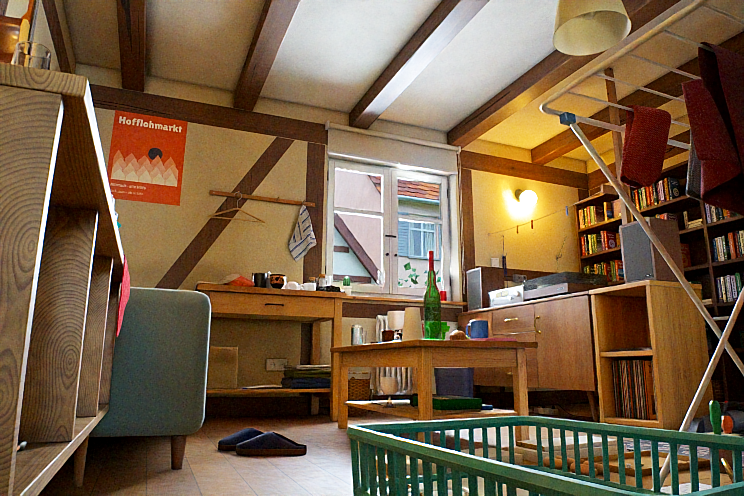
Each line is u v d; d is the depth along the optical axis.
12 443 0.424
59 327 0.818
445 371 3.571
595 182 5.275
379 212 4.464
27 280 0.453
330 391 3.391
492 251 4.716
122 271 1.458
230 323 3.707
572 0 2.207
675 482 0.698
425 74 3.833
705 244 4.105
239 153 3.990
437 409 2.262
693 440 0.680
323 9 3.124
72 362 0.815
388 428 0.845
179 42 3.438
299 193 4.113
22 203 0.464
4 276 0.447
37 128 0.481
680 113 4.359
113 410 1.633
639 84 3.919
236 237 3.850
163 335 1.737
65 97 0.503
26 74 0.486
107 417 1.622
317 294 3.416
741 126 0.859
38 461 0.626
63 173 0.707
